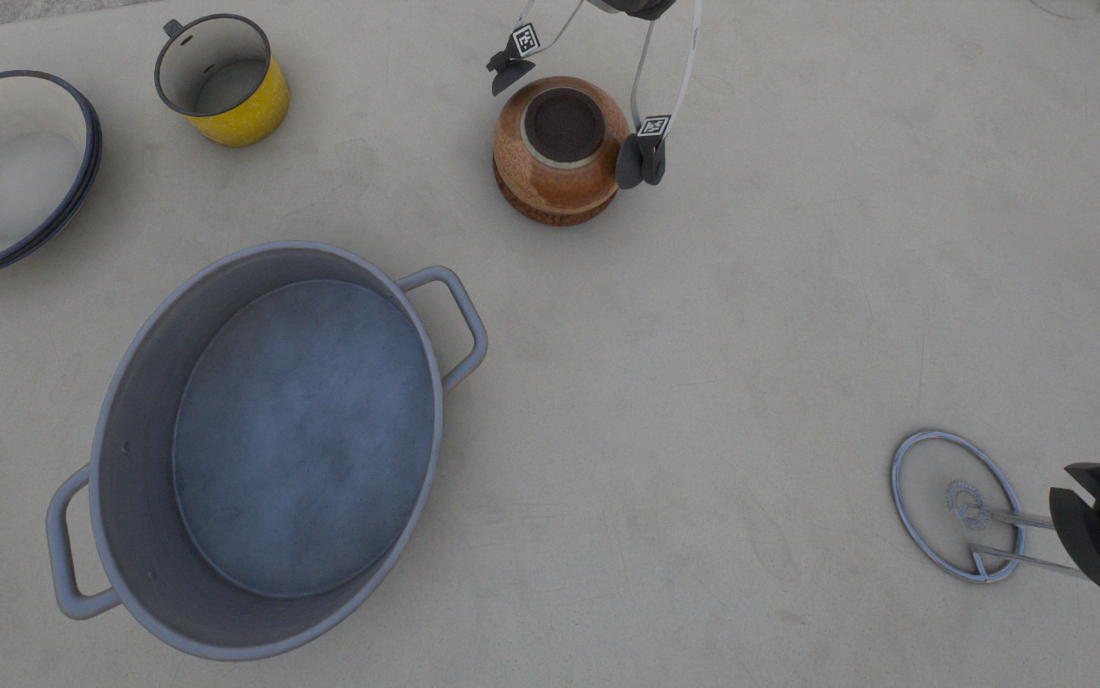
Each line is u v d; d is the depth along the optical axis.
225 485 0.444
